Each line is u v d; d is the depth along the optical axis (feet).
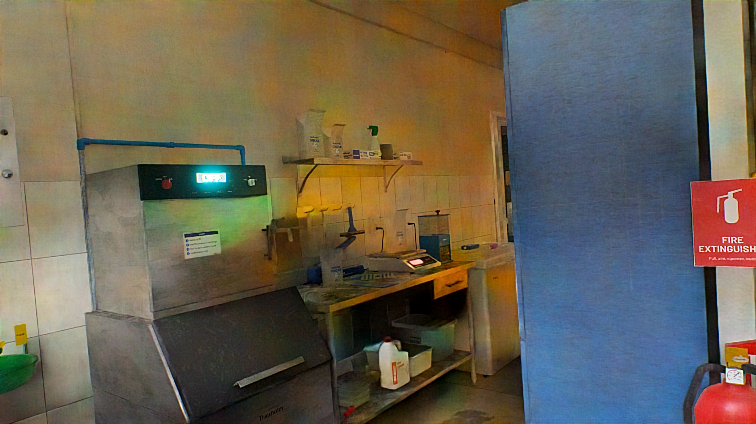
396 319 12.424
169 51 7.948
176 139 7.995
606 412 3.947
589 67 3.838
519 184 4.246
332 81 10.890
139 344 5.821
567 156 3.987
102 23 7.161
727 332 3.287
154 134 7.713
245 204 6.988
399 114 12.814
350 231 10.891
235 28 8.949
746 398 2.922
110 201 6.361
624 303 3.808
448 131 14.733
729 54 3.172
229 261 6.753
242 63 9.043
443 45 14.673
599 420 3.984
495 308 11.836
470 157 15.750
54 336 6.556
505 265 12.351
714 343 3.846
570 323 4.069
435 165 14.099
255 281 7.078
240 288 6.877
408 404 10.666
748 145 3.315
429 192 13.809
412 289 10.360
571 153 3.966
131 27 7.486
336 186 10.880
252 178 7.097
